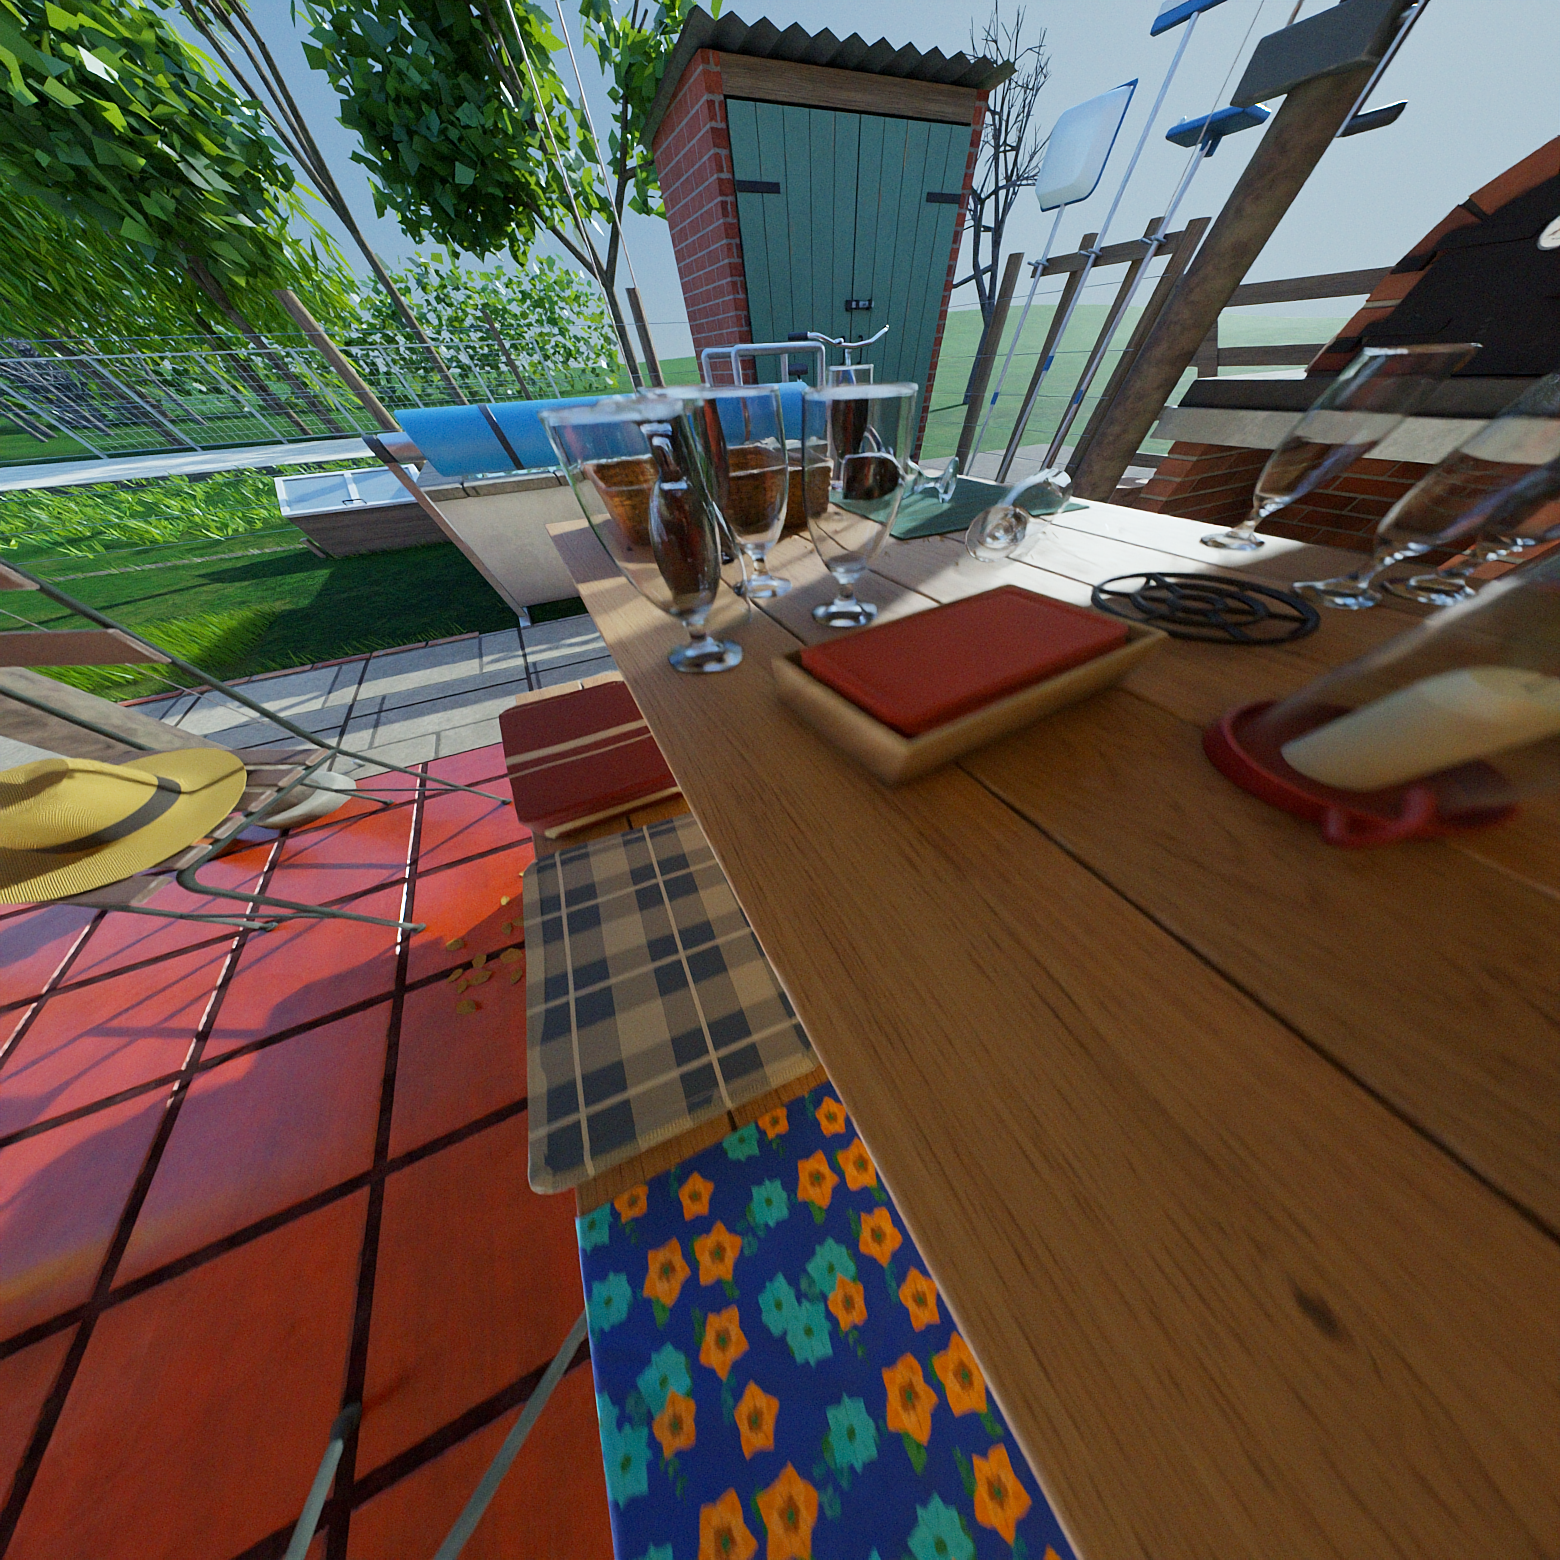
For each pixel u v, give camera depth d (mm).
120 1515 431
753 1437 237
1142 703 273
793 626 372
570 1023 339
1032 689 215
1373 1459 87
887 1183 120
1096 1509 85
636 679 318
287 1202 592
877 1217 295
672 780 541
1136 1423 91
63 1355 505
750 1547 215
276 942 870
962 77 1988
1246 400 1115
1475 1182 115
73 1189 610
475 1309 517
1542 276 784
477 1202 584
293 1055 722
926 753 199
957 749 221
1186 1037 141
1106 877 186
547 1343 497
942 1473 227
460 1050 717
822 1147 323
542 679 1578
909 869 191
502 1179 600
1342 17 658
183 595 2393
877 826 209
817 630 364
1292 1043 139
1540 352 818
